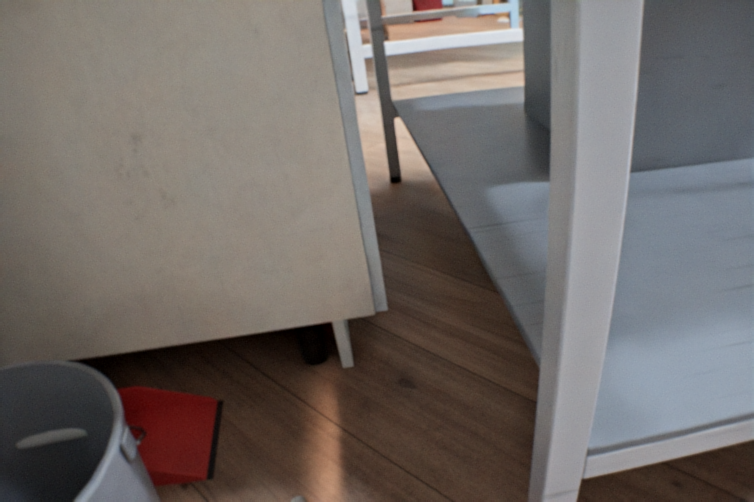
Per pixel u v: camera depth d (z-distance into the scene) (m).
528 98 1.087
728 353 0.447
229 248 0.682
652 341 0.474
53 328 0.713
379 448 0.679
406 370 0.803
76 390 0.519
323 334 0.827
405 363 0.817
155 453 0.699
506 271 0.603
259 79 0.573
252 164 0.626
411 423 0.711
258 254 0.693
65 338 0.725
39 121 0.561
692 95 0.742
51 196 0.610
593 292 0.299
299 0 0.533
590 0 0.212
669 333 0.480
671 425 0.389
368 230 0.697
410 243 1.136
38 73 0.533
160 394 0.761
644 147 0.781
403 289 0.991
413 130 1.091
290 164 0.633
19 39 0.511
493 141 0.984
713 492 0.558
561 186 0.274
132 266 0.677
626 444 0.386
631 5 0.214
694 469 0.588
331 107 0.602
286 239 0.686
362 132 1.860
